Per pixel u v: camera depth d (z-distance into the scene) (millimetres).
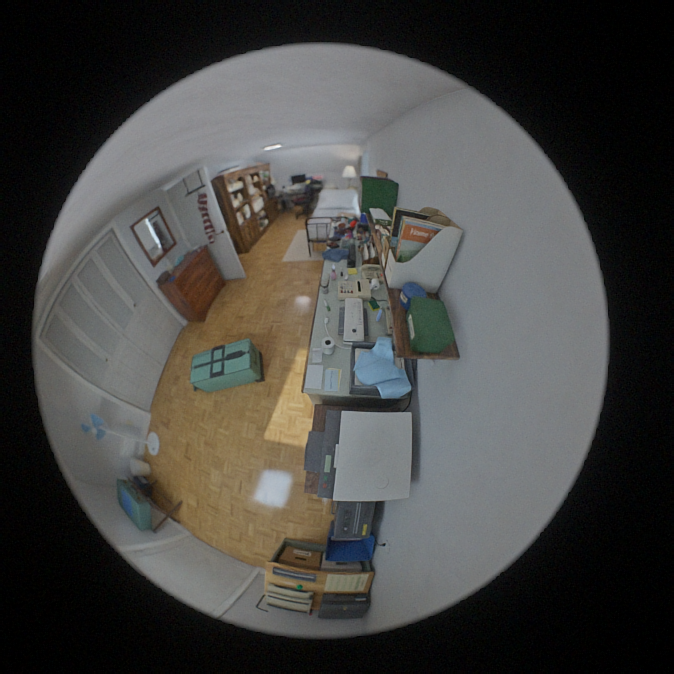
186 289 1871
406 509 535
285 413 1582
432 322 427
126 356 1244
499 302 275
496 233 232
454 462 364
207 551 582
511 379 225
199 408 1619
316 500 1120
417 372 812
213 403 1653
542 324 137
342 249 1601
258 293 2535
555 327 100
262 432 1486
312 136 1438
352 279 1392
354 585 331
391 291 628
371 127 849
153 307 1680
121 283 1063
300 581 379
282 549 746
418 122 303
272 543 843
